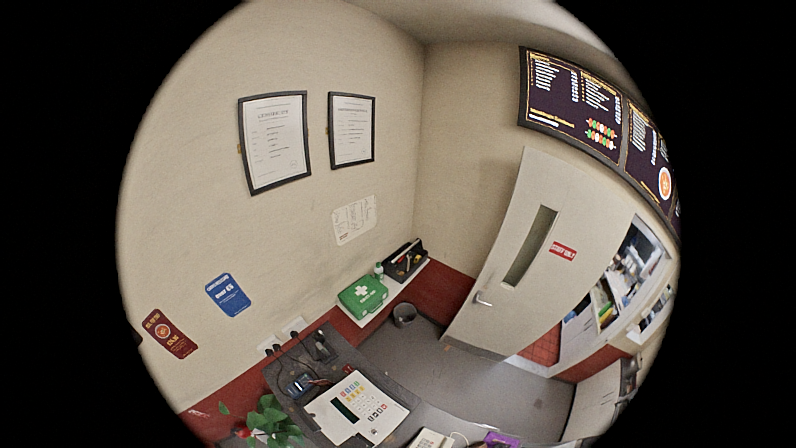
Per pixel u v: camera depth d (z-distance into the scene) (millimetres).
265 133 331
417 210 1295
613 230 336
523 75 358
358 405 449
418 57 601
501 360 1297
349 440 280
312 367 670
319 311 870
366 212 898
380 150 784
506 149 694
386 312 1753
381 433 337
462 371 1332
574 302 626
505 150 701
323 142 529
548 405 622
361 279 1050
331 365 706
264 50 137
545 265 693
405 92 702
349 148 624
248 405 409
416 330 1796
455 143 867
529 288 809
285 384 531
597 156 299
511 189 780
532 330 918
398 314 1937
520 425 574
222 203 306
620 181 244
